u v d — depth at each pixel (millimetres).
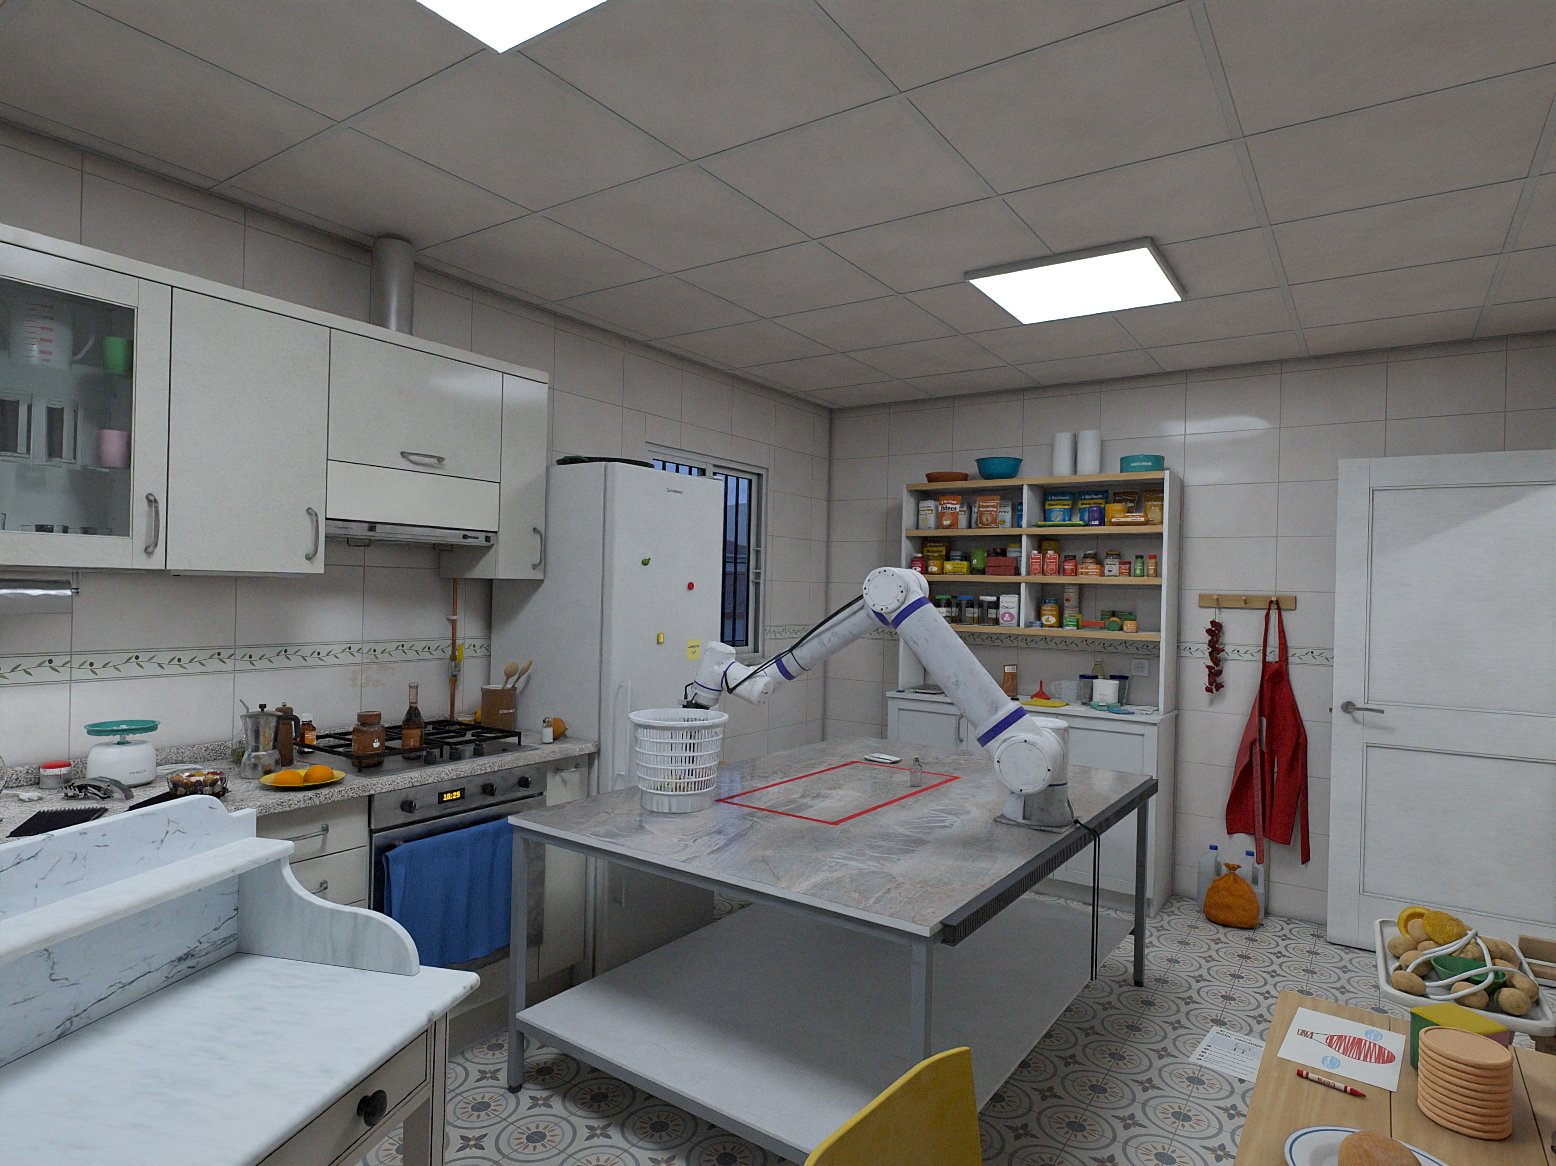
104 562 2087
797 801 2761
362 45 1831
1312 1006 1512
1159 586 4357
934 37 1759
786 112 2050
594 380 3811
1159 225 2625
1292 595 4036
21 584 2085
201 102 2067
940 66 1856
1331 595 3951
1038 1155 2280
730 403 4602
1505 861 3434
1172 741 4251
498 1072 2605
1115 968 3436
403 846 2377
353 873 2349
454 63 1887
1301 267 2929
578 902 3014
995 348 3985
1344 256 2827
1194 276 3034
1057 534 4572
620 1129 2347
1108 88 1922
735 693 2806
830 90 1956
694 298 3391
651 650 3164
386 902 2366
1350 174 2283
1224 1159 2282
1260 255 2835
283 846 1581
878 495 5242
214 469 2279
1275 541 4077
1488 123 2025
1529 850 3397
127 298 2114
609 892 3015
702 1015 2508
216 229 2574
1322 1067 1314
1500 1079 1146
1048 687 4659
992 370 4382
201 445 2253
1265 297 3227
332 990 1463
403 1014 1388
